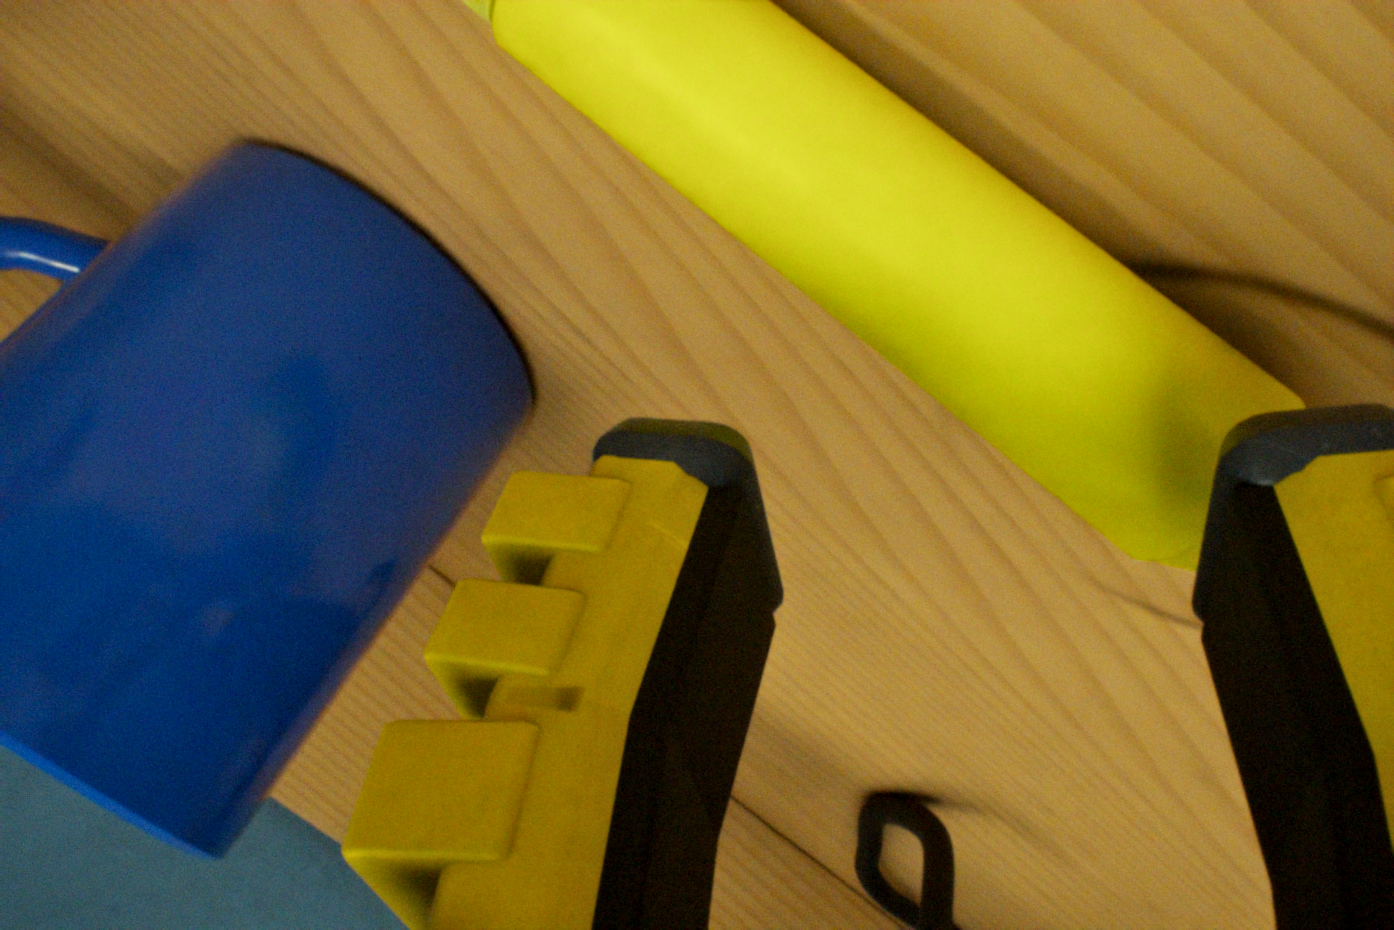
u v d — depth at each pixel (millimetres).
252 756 168
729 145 103
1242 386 102
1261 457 79
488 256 179
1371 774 64
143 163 225
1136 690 178
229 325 167
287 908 330
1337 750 65
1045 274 101
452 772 73
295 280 172
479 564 327
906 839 315
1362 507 74
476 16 135
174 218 178
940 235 101
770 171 102
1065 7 93
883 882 341
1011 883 294
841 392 156
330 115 171
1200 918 241
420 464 183
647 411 192
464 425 189
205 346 164
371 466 175
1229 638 83
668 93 102
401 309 178
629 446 91
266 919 327
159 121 205
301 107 174
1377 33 82
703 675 82
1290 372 111
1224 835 202
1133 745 194
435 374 182
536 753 74
